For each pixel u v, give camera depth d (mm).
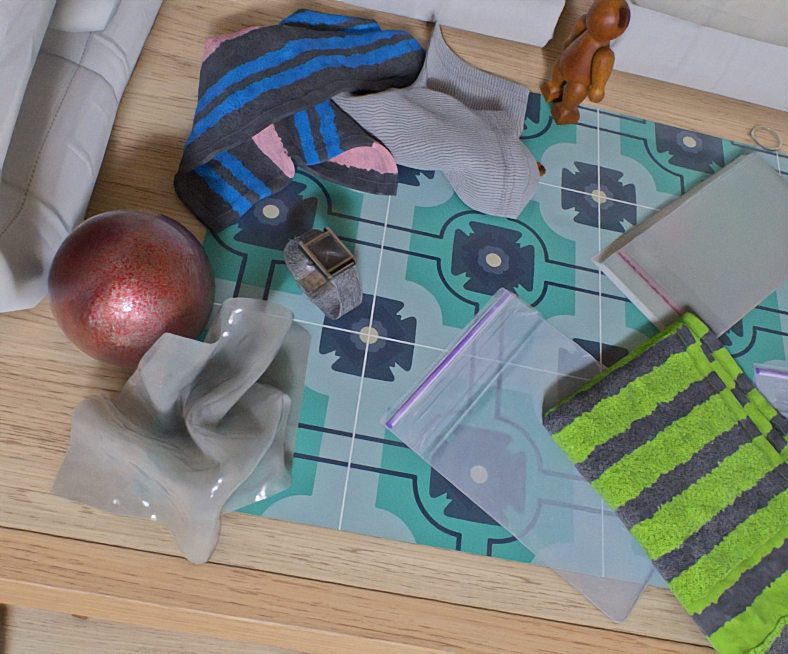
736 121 758
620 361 597
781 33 677
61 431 502
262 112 601
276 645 544
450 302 600
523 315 608
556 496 544
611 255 639
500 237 638
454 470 538
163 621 513
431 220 633
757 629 505
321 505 510
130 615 508
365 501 517
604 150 705
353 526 508
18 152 510
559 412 553
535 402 574
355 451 531
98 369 525
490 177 616
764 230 680
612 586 523
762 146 742
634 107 740
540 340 600
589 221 664
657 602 524
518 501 537
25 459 490
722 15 670
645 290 629
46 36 563
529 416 568
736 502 548
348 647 510
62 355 525
